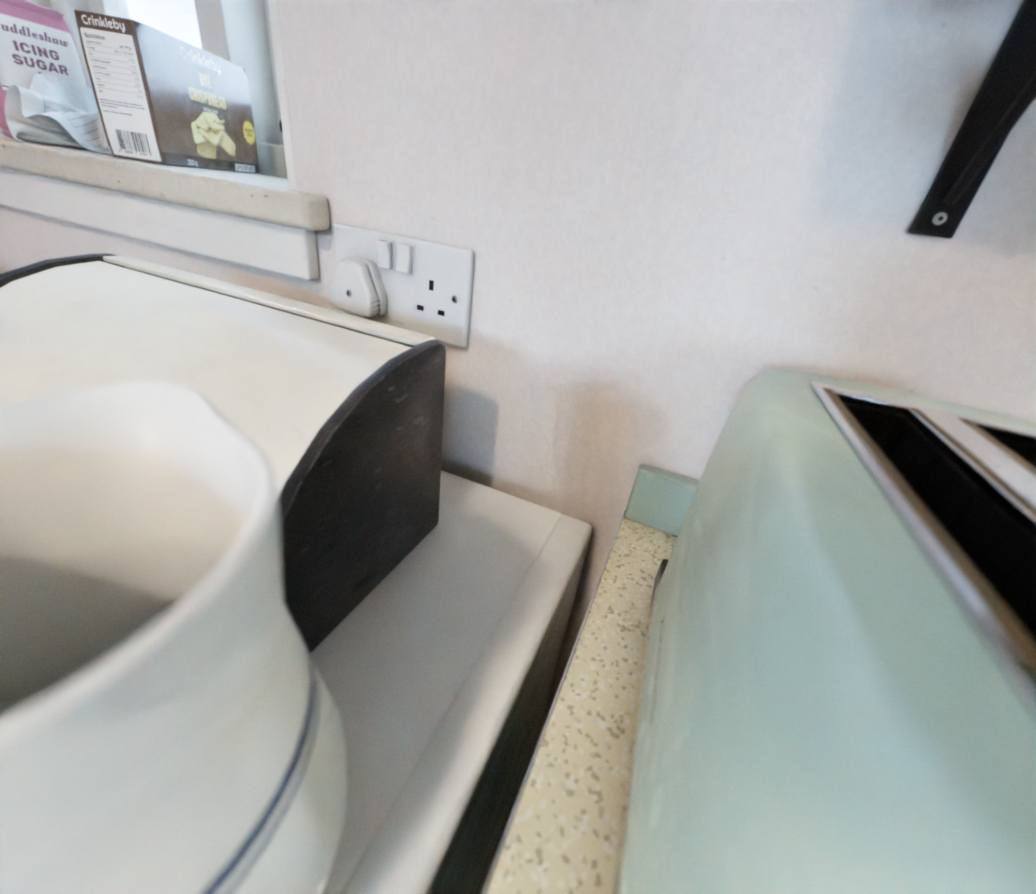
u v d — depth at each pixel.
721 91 0.283
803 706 0.085
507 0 0.306
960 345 0.290
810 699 0.084
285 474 0.230
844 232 0.289
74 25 0.719
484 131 0.346
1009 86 0.235
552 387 0.414
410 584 0.331
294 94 0.392
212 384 0.264
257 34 0.661
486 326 0.414
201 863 0.095
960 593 0.095
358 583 0.298
